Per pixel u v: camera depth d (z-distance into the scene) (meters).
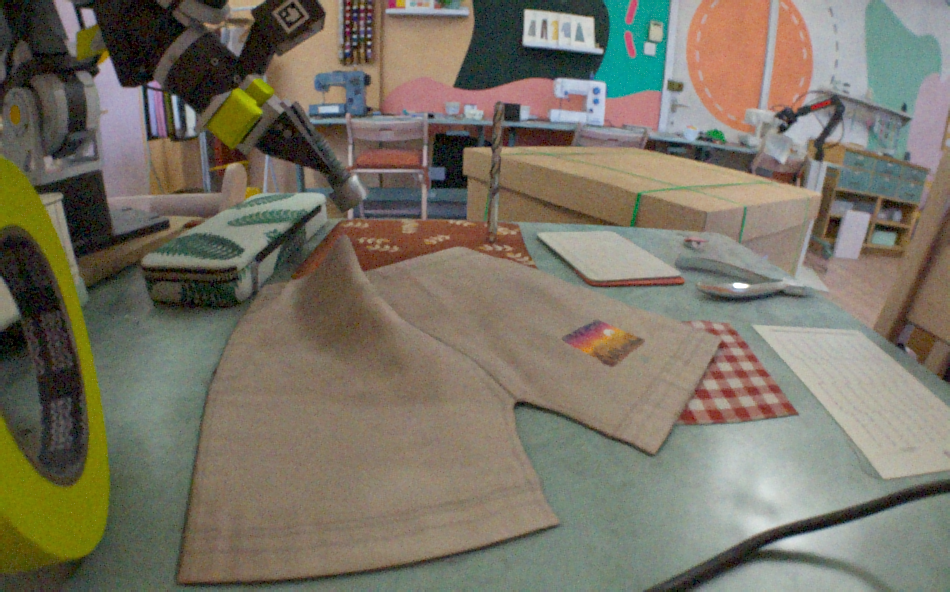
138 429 0.162
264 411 0.181
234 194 0.577
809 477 0.149
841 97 2.953
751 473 0.155
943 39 2.677
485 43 2.828
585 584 0.117
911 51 2.755
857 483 0.142
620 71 2.923
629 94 2.993
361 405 0.190
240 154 2.864
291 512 0.135
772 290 0.321
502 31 2.796
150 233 0.369
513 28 2.789
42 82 0.254
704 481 0.153
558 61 2.891
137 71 0.252
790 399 0.199
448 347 0.228
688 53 2.867
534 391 0.203
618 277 0.333
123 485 0.134
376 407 0.189
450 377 0.203
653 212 0.999
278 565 0.115
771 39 2.784
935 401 0.185
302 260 0.354
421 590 0.115
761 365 0.229
